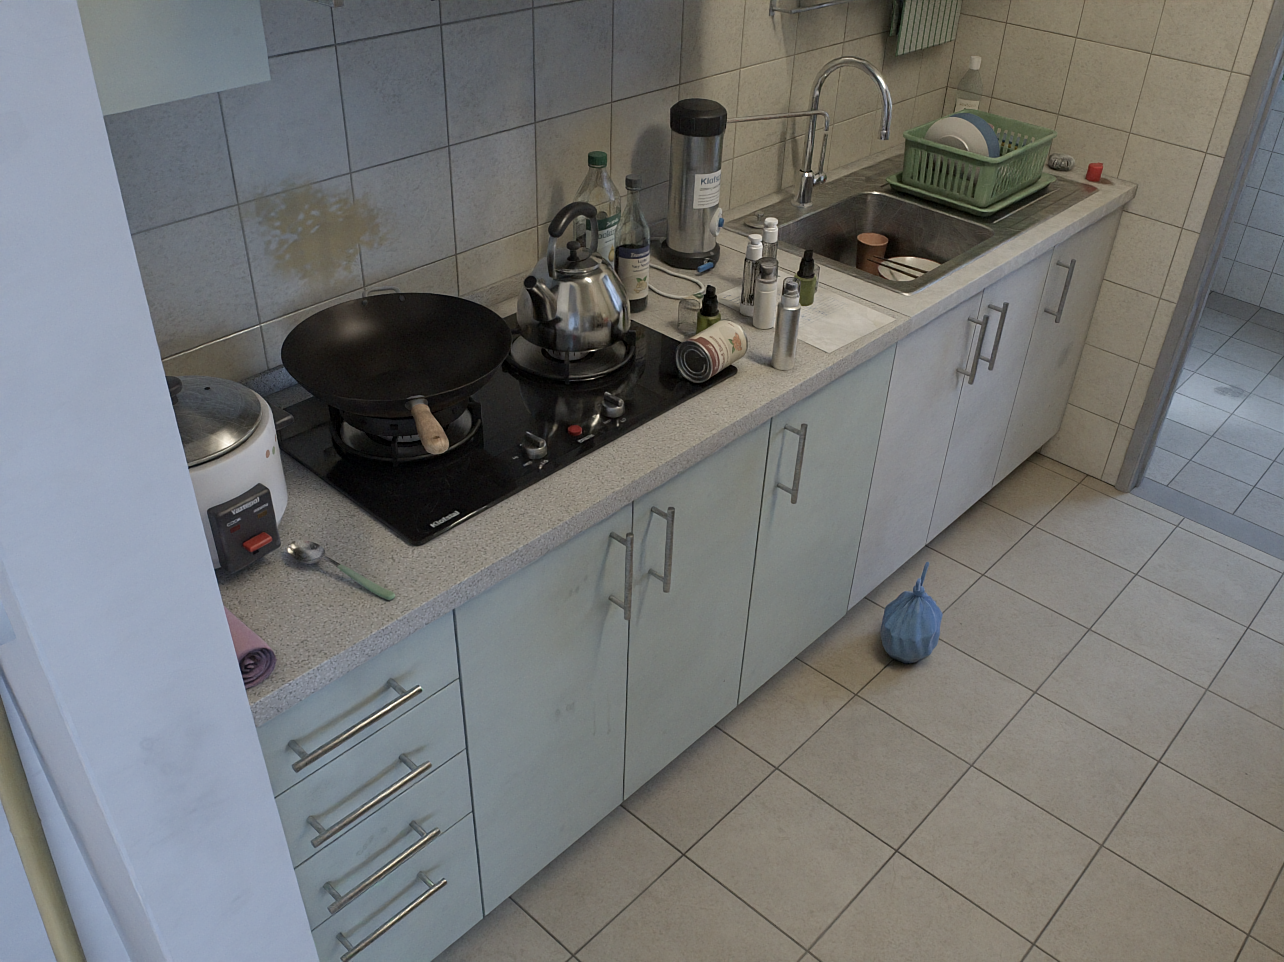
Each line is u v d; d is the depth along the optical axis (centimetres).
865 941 195.5
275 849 89.1
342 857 148.9
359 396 163.6
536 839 188.1
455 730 156.4
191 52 113.3
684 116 205.4
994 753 233.2
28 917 95.1
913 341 218.2
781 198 258.3
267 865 89.2
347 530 148.0
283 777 133.2
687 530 181.9
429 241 189.7
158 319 157.7
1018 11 281.1
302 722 131.7
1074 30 273.2
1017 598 275.7
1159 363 293.0
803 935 196.2
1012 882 206.5
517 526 150.0
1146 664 257.1
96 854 88.0
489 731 163.0
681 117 205.9
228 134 153.8
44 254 55.6
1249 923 199.7
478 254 199.6
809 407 196.1
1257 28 244.4
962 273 226.0
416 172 181.3
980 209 251.9
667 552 172.0
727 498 187.5
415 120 176.7
